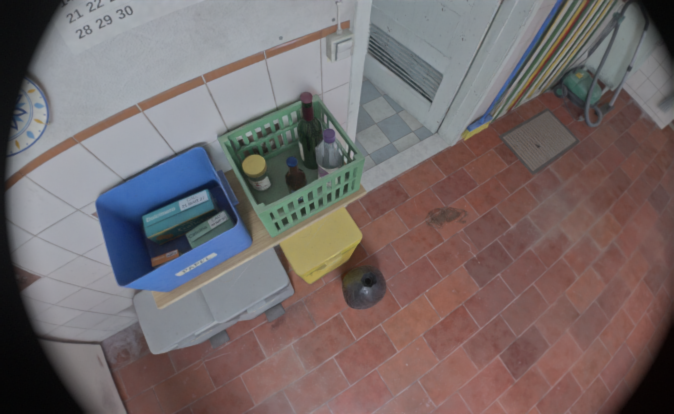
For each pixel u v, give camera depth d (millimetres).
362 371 1541
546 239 1922
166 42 538
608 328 1684
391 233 1878
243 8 573
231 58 653
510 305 1728
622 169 2222
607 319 1708
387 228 1891
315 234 1331
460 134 2075
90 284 1016
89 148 610
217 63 643
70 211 707
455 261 1826
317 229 1341
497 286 1773
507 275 1805
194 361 1502
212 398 1432
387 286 1740
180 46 561
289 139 1030
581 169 2186
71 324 1151
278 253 1782
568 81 2365
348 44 759
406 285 1748
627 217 2033
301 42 722
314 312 1655
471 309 1709
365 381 1520
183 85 632
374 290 1458
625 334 1667
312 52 775
